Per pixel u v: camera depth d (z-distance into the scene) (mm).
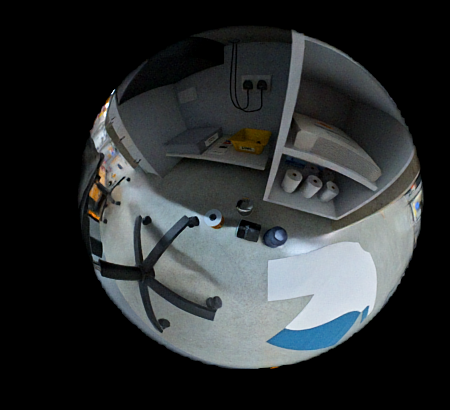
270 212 423
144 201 438
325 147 160
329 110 271
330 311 145
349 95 137
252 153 438
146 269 159
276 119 424
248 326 159
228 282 263
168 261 278
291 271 280
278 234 247
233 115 465
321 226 378
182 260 292
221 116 483
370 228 336
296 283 251
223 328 147
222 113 464
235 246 340
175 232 263
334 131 217
